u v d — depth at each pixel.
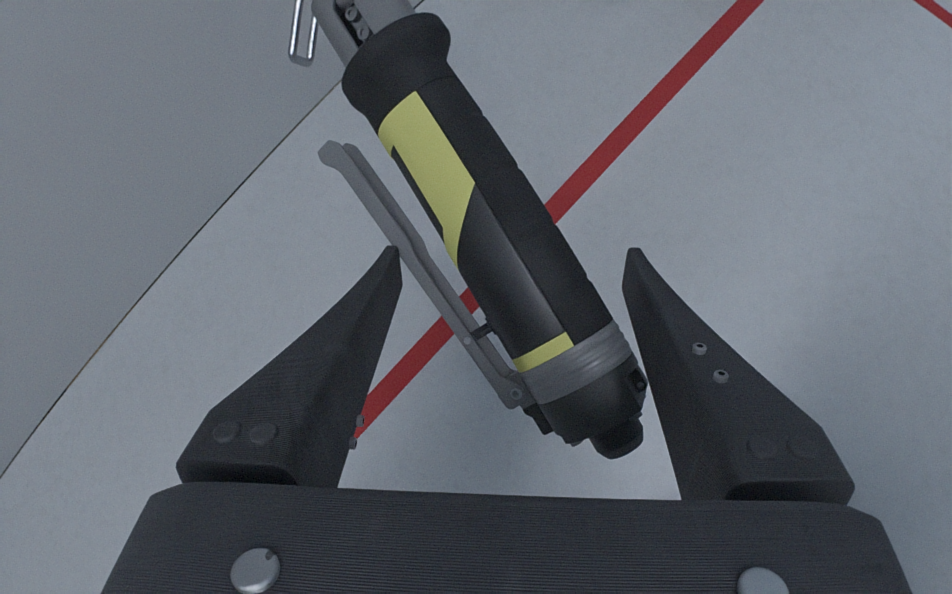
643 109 0.368
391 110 0.134
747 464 0.075
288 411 0.087
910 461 0.288
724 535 0.061
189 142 0.360
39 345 0.369
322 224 0.399
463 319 0.158
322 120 0.420
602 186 0.362
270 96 0.386
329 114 0.420
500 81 0.396
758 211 0.338
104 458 0.395
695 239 0.342
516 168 0.136
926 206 0.316
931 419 0.290
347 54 0.139
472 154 0.131
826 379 0.308
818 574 0.056
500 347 0.352
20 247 0.310
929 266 0.308
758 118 0.351
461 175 0.132
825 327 0.314
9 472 0.413
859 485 0.292
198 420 0.384
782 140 0.344
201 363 0.394
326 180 0.407
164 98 0.323
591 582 0.057
